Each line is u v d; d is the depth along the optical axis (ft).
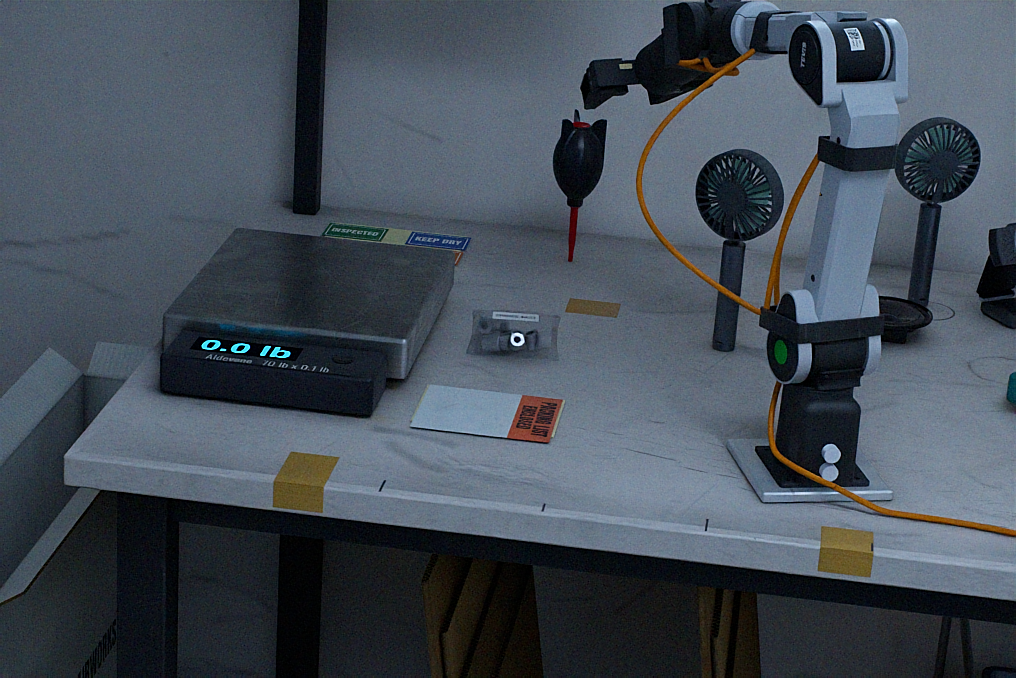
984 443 7.522
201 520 7.181
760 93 9.091
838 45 6.636
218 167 9.554
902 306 8.481
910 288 8.753
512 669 8.669
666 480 7.084
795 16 6.840
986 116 8.986
